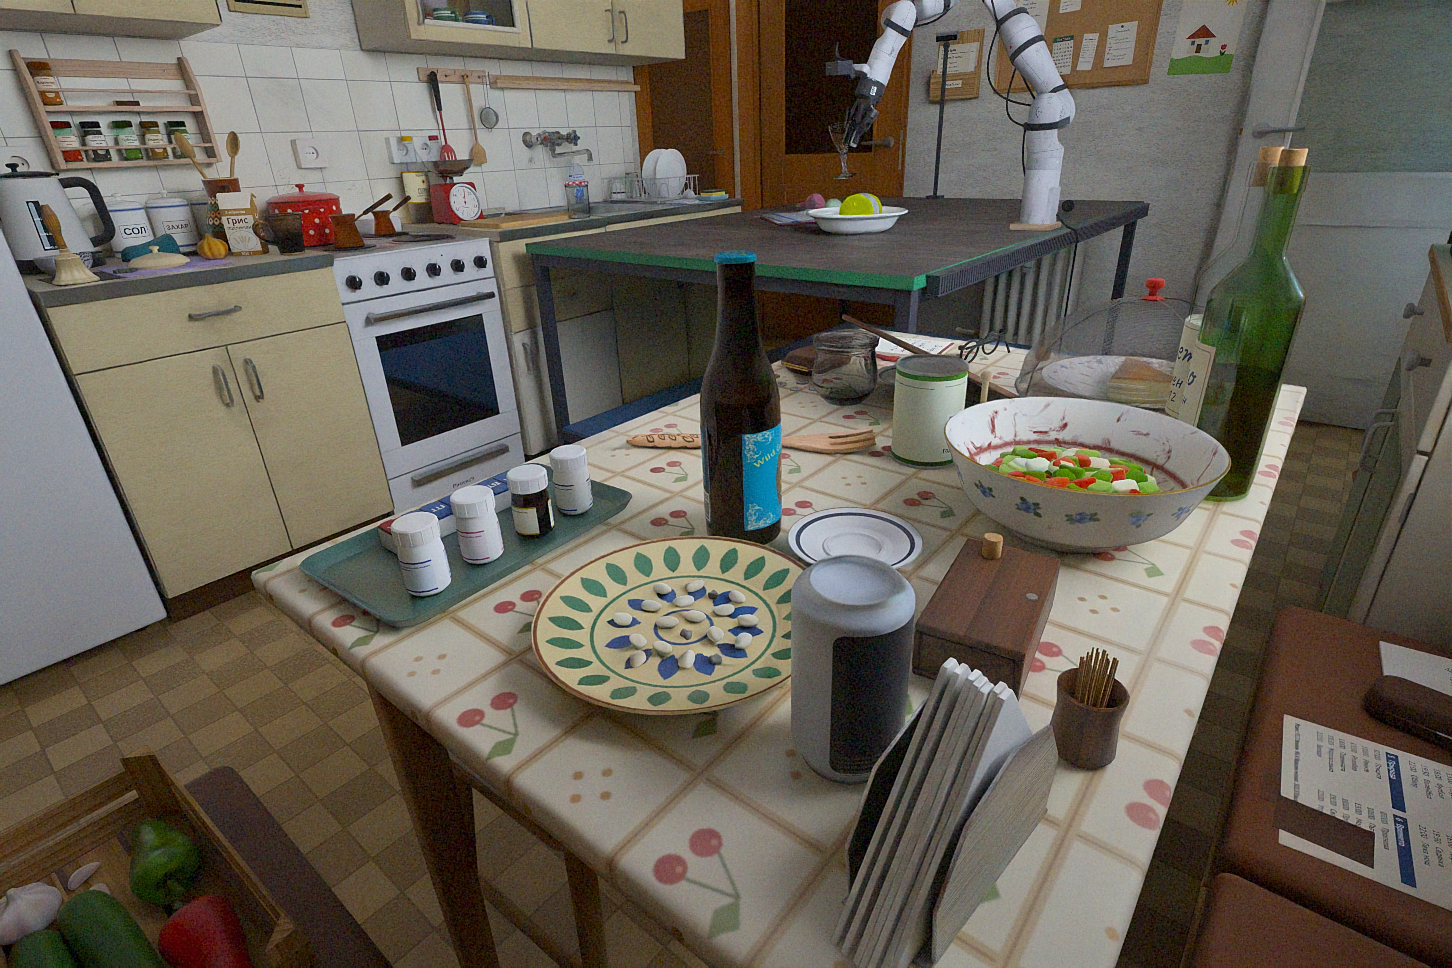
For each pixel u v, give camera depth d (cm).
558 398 243.5
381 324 209.9
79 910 63.5
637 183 314.2
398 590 61.9
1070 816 39.5
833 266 163.2
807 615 37.9
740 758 44.1
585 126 312.9
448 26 228.0
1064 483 64.0
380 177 253.6
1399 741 82.0
